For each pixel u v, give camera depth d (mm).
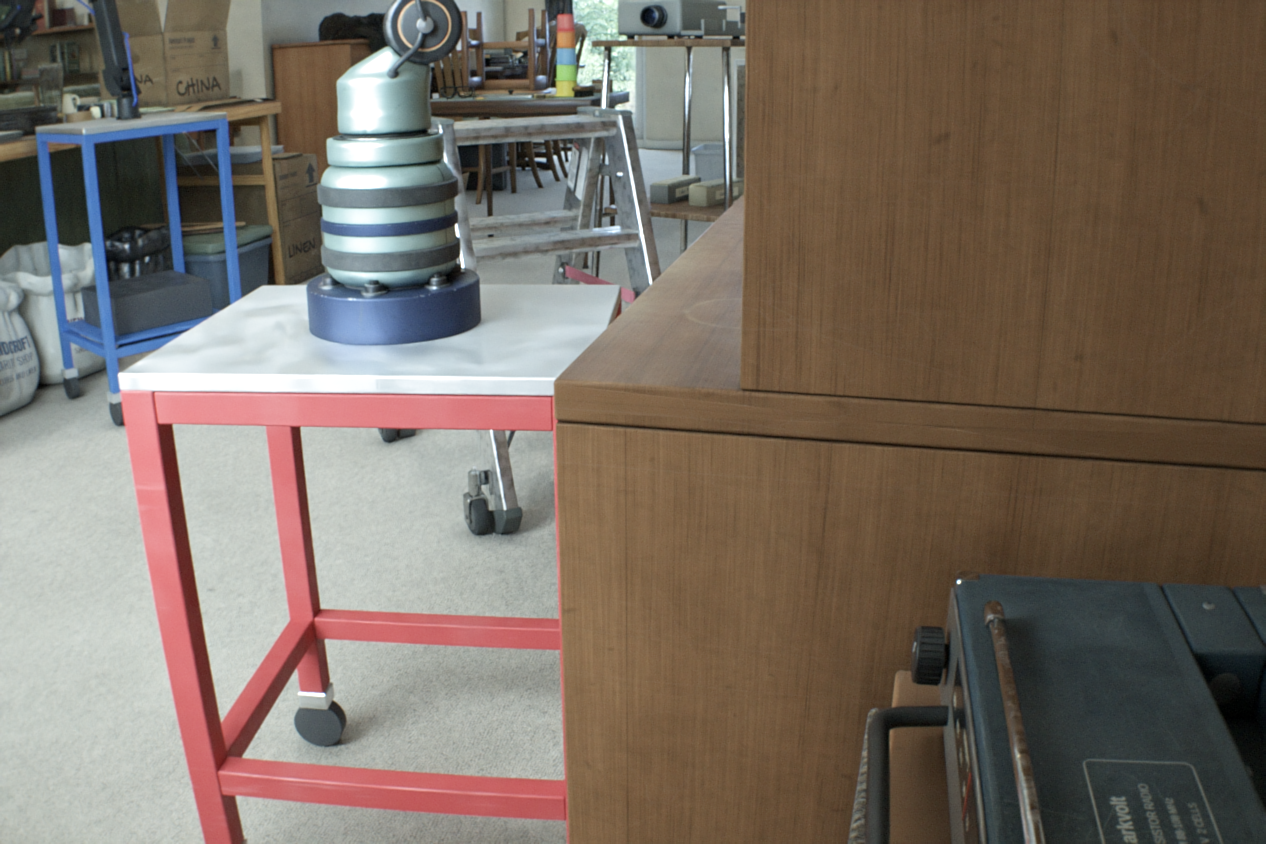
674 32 2775
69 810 1345
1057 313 531
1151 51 483
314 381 975
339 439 2715
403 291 1079
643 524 617
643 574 627
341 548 2130
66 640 1767
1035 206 518
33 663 1692
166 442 1020
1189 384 524
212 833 1146
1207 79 480
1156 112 491
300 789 1117
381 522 2247
